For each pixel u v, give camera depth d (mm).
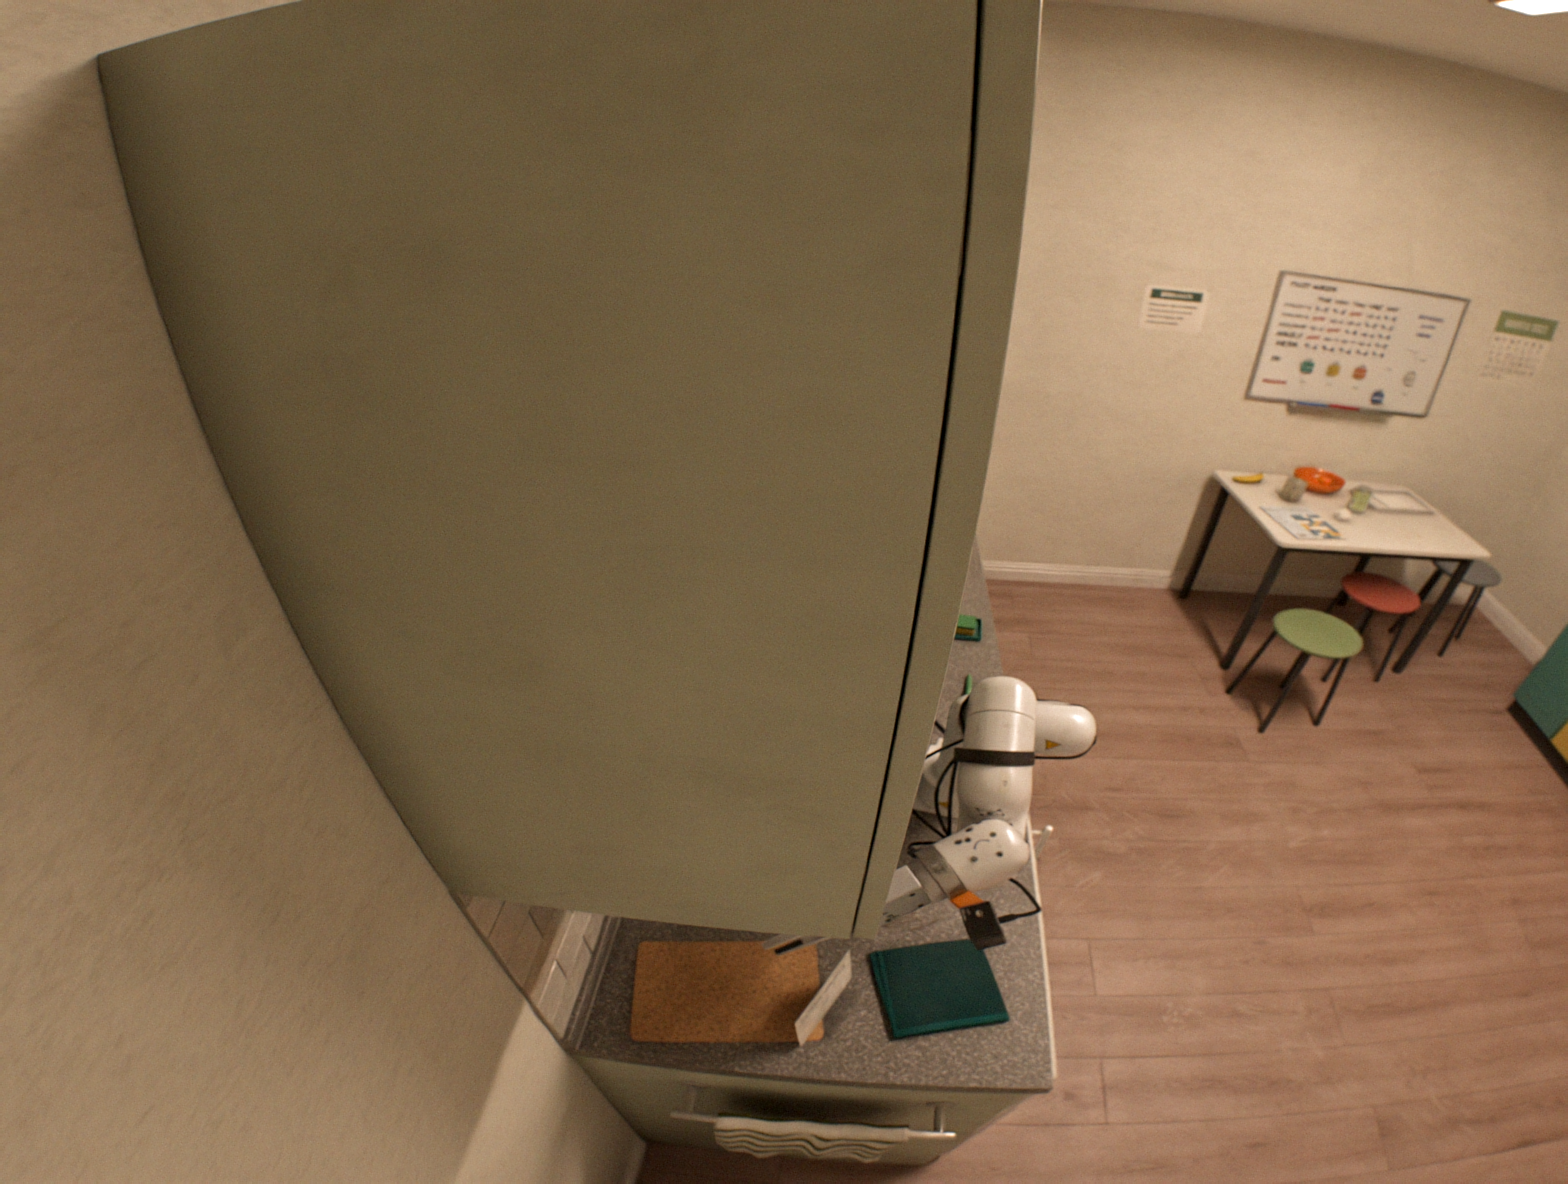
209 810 354
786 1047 929
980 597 1914
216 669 362
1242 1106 1405
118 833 294
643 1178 1355
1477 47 1578
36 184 221
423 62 224
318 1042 425
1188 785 2380
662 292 273
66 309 251
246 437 337
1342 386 2714
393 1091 507
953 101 217
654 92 226
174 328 303
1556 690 2273
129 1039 279
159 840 319
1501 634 3028
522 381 303
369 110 236
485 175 250
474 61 223
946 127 223
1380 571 3240
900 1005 972
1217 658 2980
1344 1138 1276
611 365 295
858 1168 1372
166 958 313
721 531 339
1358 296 2474
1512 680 2729
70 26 205
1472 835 2047
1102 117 2254
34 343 240
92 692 285
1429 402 2674
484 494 342
